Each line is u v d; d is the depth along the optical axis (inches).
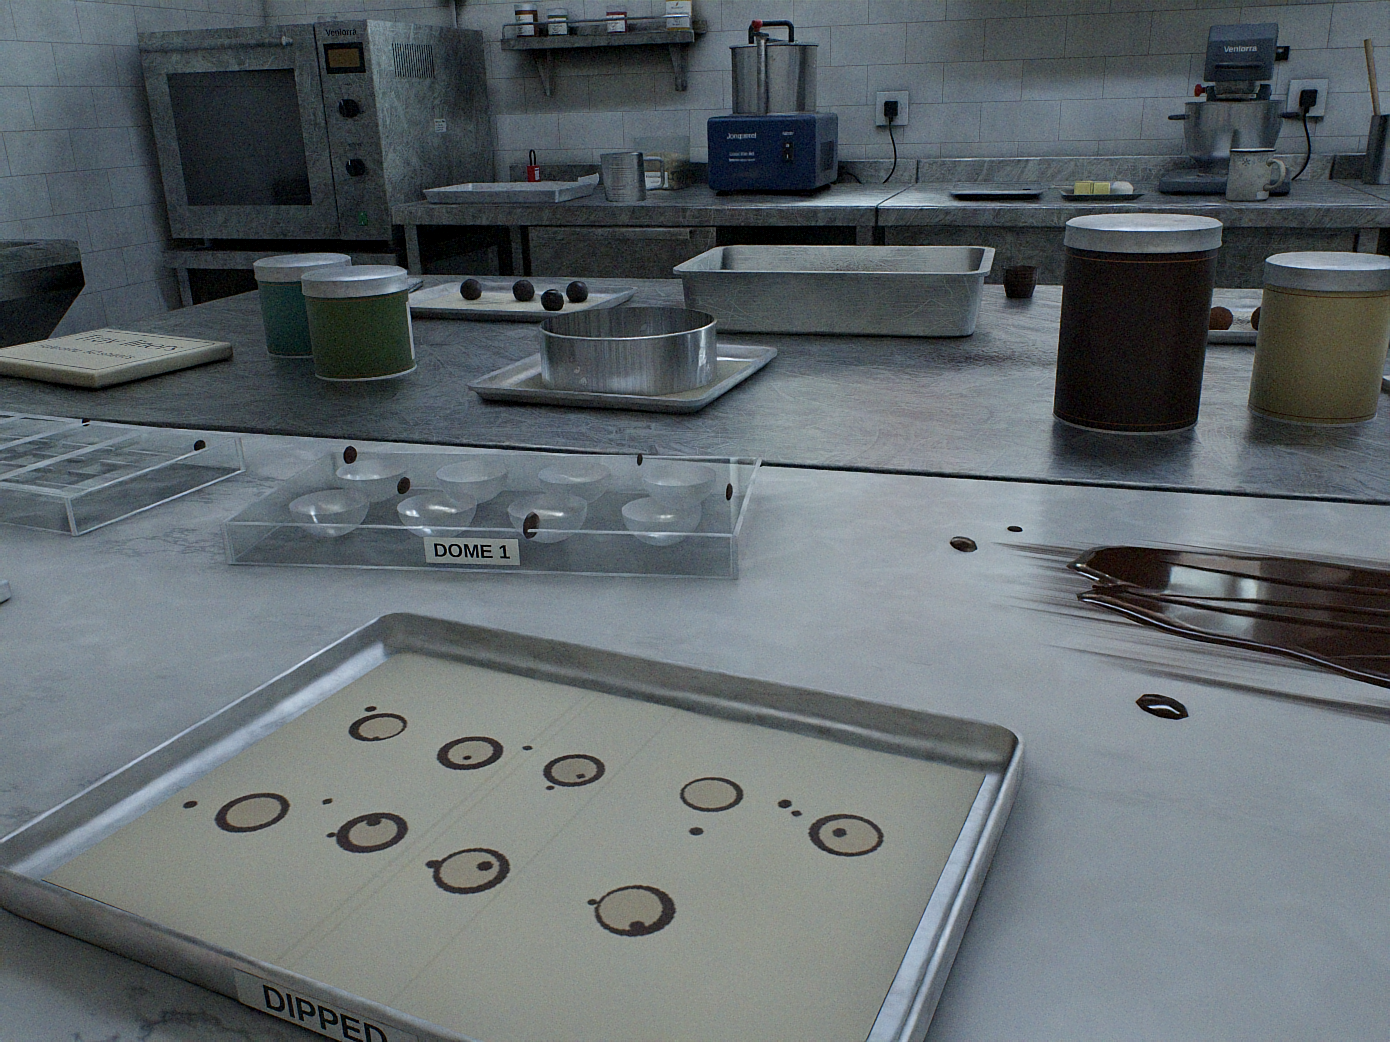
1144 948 12.92
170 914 13.65
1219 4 111.48
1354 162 111.82
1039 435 32.18
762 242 122.08
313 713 18.11
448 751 16.93
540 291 57.74
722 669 19.51
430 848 14.73
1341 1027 11.76
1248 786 15.84
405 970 12.66
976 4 117.61
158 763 16.23
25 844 14.51
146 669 20.10
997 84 119.46
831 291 45.45
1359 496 26.77
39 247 98.20
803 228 130.09
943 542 24.73
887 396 36.80
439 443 33.52
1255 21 111.07
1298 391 32.28
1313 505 26.27
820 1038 11.59
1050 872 14.22
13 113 108.68
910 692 18.58
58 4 112.52
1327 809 15.29
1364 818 15.08
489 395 37.38
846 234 128.92
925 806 15.30
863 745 16.81
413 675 19.23
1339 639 19.80
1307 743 16.83
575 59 131.36
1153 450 30.56
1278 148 113.98
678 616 21.56
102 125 118.68
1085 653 19.70
